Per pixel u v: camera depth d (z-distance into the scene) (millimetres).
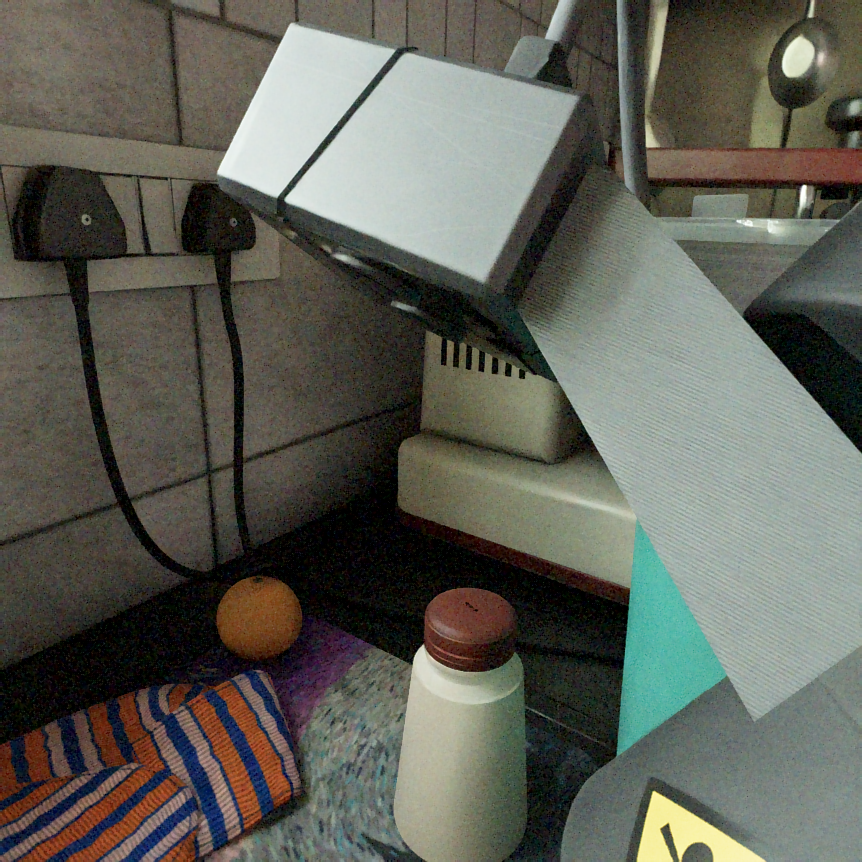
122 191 371
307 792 305
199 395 454
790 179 417
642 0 100
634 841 56
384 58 72
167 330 424
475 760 256
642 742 72
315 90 75
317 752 328
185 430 450
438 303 78
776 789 50
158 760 305
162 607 448
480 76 67
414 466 518
